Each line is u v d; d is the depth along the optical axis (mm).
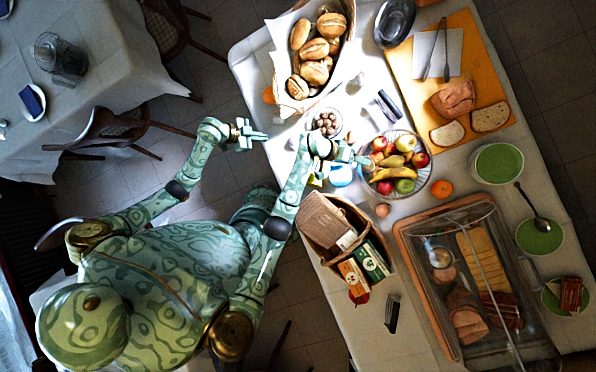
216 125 798
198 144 825
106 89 1283
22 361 1837
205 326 580
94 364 422
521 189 884
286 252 1917
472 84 821
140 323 562
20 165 1607
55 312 418
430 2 874
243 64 1092
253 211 1329
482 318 904
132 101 1435
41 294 1513
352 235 908
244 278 685
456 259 931
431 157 862
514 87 1489
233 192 1978
